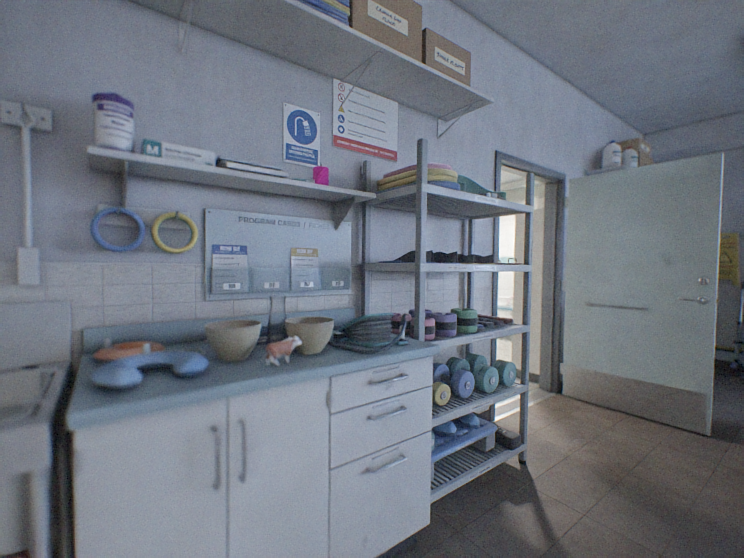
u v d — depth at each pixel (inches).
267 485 41.44
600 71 124.60
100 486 31.92
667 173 107.28
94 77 49.40
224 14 53.93
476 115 100.42
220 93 59.36
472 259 76.09
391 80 72.60
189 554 36.60
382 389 51.52
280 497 42.48
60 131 47.46
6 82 44.26
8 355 44.71
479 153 101.84
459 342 69.41
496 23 100.64
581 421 110.31
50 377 41.45
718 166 98.62
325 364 45.35
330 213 72.91
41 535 30.40
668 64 119.84
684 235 104.41
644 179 111.72
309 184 59.68
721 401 128.38
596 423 109.01
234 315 61.85
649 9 94.51
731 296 168.81
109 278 51.08
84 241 49.36
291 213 67.75
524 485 77.64
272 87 64.67
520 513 68.80
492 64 104.07
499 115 107.04
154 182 54.13
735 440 99.20
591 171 140.83
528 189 83.96
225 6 52.25
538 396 131.26
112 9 50.33
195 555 36.95
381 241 81.26
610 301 119.39
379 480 51.78
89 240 49.69
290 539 43.47
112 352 44.58
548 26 101.64
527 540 62.03
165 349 52.23
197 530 36.99
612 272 118.83
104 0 49.76
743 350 163.51
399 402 53.63
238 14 53.90
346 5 58.04
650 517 68.11
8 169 44.63
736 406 123.86
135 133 52.47
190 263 57.52
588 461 87.57
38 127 45.58
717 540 62.53
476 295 103.06
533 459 88.18
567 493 75.06
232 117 60.65
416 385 55.70
